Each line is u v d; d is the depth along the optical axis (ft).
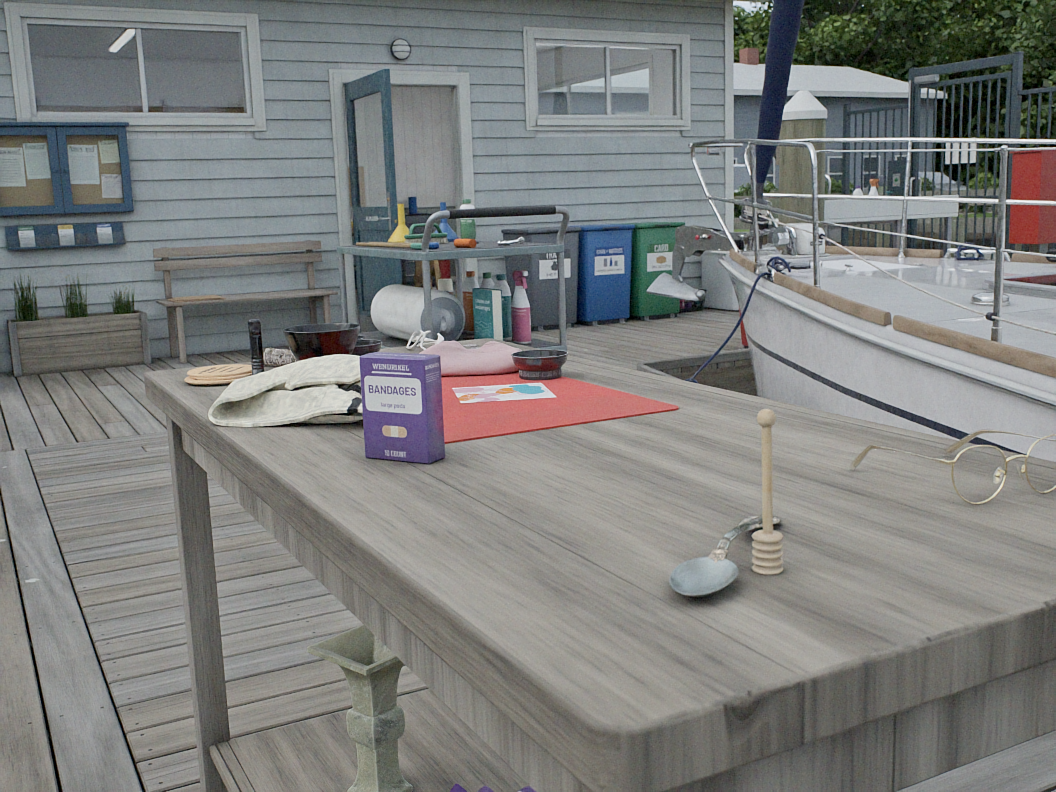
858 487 3.030
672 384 4.769
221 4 27.114
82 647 9.279
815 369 14.746
